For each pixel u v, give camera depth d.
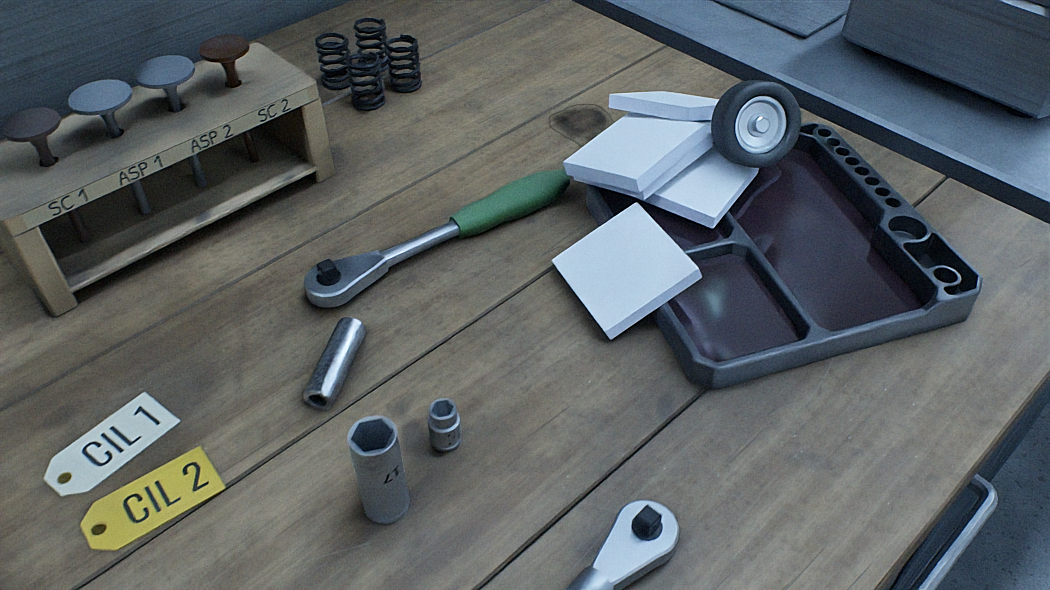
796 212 0.633
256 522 0.466
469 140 0.713
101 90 0.561
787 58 0.806
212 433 0.507
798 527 0.464
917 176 0.680
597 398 0.525
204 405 0.521
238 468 0.490
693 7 0.875
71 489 0.479
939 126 0.728
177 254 0.615
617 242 0.583
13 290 0.590
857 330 0.539
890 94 0.763
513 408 0.520
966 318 0.569
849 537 0.460
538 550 0.454
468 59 0.804
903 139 0.727
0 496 0.477
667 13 0.867
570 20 0.856
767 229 0.621
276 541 0.458
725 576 0.444
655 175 0.598
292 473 0.488
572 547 0.456
